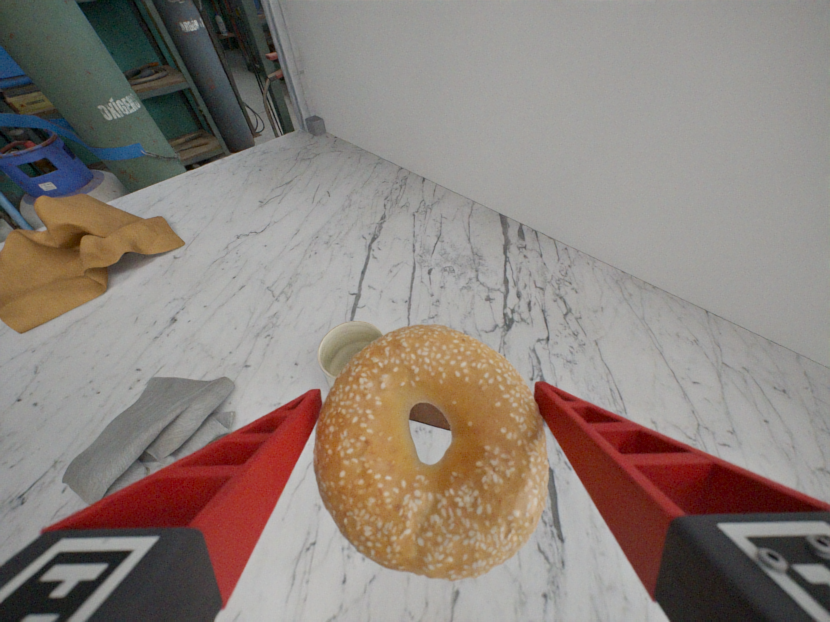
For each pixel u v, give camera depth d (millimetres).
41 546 52
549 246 539
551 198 507
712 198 367
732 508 64
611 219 462
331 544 285
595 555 278
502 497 87
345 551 281
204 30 1823
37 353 413
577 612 256
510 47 415
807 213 322
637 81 350
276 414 97
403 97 588
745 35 281
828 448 332
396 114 626
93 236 481
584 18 348
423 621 253
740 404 363
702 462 66
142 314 453
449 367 105
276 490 81
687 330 428
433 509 89
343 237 559
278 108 1450
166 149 1135
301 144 791
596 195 456
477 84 476
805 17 256
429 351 107
